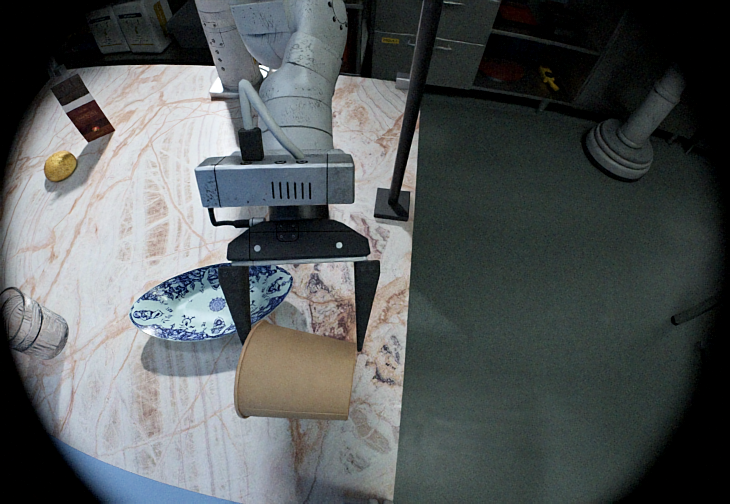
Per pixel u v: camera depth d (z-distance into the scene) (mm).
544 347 1191
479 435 1037
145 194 552
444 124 1768
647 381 1128
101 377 401
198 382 409
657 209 1563
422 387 1108
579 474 972
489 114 1834
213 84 710
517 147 1711
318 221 288
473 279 1318
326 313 464
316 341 301
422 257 1357
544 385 1122
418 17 1414
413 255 1359
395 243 525
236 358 427
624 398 1098
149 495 288
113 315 444
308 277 490
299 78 266
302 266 498
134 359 417
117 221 522
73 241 500
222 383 411
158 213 534
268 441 381
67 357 409
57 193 547
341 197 187
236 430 384
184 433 378
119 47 1681
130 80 719
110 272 477
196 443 373
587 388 1117
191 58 1677
